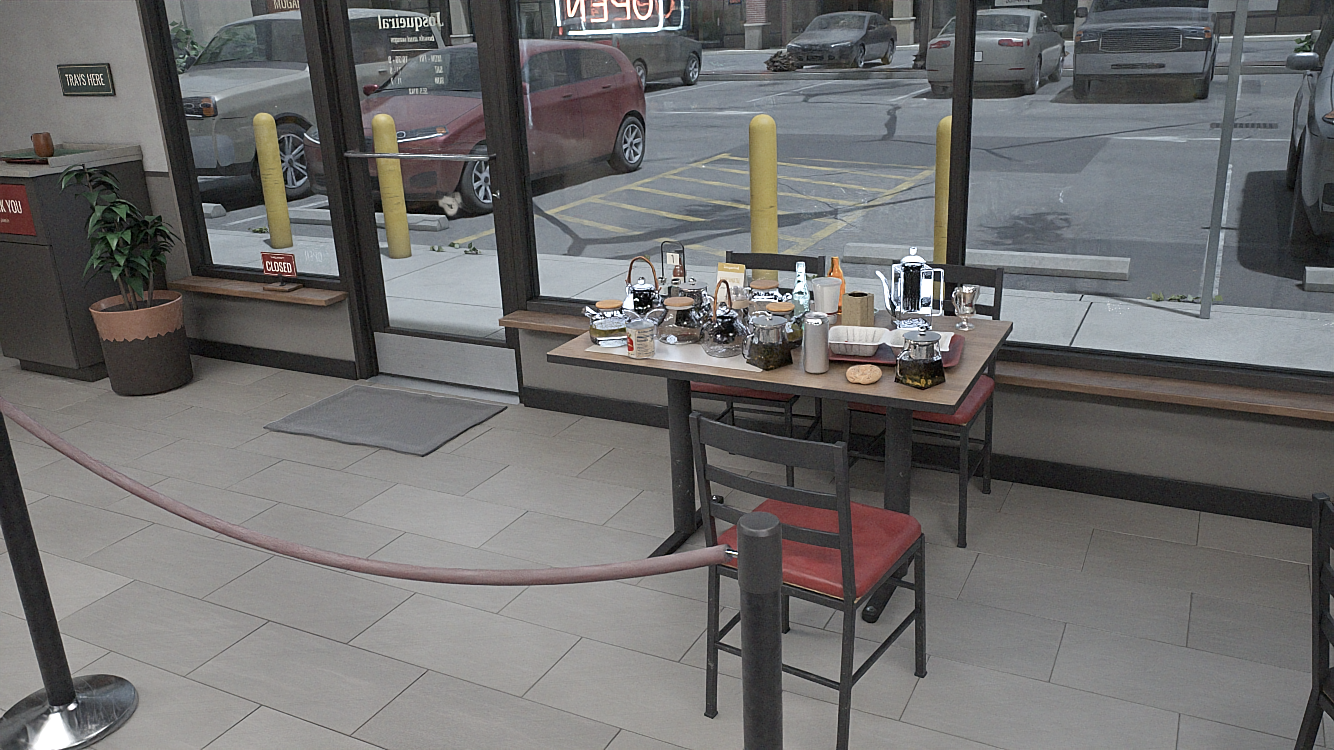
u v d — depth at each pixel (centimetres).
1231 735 250.7
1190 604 304.9
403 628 311.1
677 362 298.8
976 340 305.6
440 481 409.2
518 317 458.9
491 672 288.2
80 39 549.7
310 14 475.8
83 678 289.1
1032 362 372.1
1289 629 290.6
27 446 464.1
